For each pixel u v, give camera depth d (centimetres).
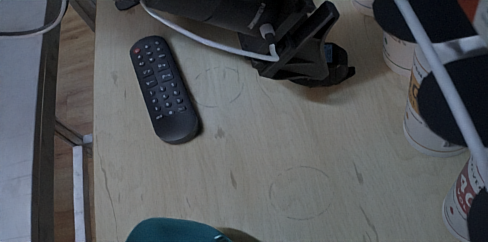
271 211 47.5
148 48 60.2
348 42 55.9
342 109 51.5
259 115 53.7
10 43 71.5
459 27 18.6
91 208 154.8
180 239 45.8
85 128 172.9
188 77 59.0
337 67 52.7
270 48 38.7
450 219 39.5
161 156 54.0
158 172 53.0
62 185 162.4
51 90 68.9
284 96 54.2
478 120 16.4
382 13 19.9
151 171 53.3
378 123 49.6
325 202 46.6
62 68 192.7
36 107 62.8
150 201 51.3
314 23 39.4
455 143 16.2
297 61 44.3
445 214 40.9
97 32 67.6
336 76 52.2
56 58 73.5
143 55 59.9
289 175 49.1
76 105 180.0
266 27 39.9
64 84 187.5
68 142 149.5
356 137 49.4
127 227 50.4
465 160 45.1
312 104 52.7
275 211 47.4
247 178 50.0
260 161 50.7
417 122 41.7
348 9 58.6
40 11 73.8
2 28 74.2
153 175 53.0
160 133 53.2
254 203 48.4
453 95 16.6
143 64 58.9
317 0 60.6
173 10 37.5
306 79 54.0
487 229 14.3
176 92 55.4
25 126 61.3
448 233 41.9
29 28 72.2
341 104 51.9
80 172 146.8
